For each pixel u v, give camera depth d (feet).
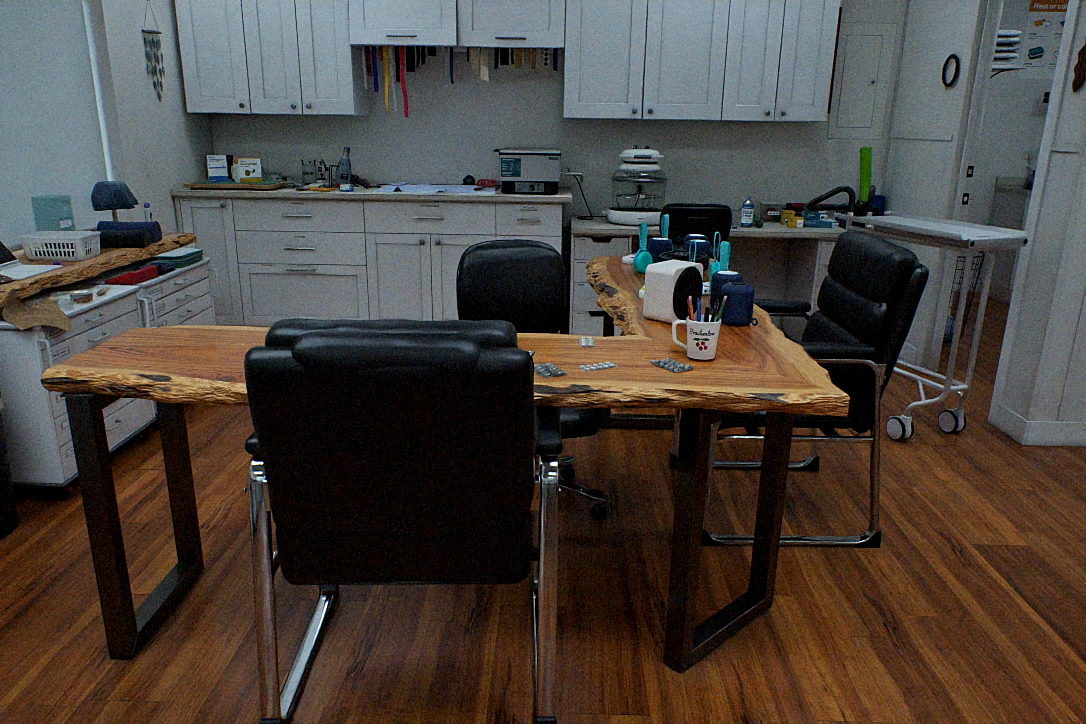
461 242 15.247
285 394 4.791
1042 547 8.695
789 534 8.891
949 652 6.943
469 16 14.773
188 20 14.917
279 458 5.027
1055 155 10.887
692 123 16.464
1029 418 11.360
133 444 11.045
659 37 14.797
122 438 10.461
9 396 8.893
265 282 15.599
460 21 14.802
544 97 16.387
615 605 7.545
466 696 6.331
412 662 6.716
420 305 15.657
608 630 7.175
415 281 15.517
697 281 7.787
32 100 11.490
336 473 5.055
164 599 7.254
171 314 11.662
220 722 6.023
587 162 16.749
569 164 16.770
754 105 15.129
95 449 6.124
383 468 5.047
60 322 8.945
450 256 15.355
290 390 4.778
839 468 10.608
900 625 7.307
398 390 4.788
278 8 14.840
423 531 5.334
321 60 15.091
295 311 15.758
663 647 6.954
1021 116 20.550
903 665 6.768
